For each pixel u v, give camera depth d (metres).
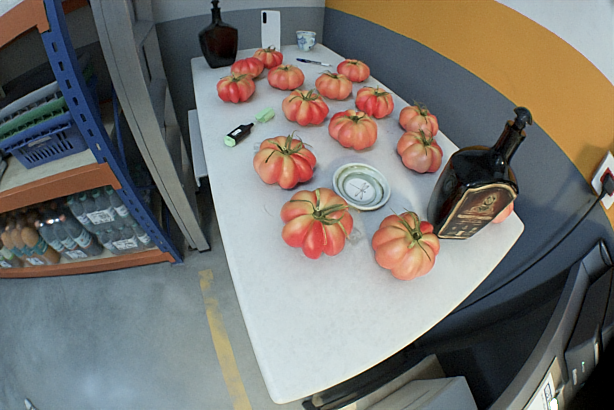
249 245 0.309
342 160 0.423
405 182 0.380
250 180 0.392
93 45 0.747
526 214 0.317
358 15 0.765
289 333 0.224
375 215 0.336
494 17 0.294
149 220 0.820
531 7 0.187
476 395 0.311
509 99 0.332
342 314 0.236
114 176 0.636
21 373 0.411
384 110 0.483
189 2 0.786
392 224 0.269
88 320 0.817
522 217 0.329
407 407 0.326
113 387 0.590
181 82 1.016
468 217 0.243
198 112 0.556
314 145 0.453
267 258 0.295
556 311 0.116
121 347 0.755
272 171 0.345
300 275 0.276
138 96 0.545
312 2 0.926
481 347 0.386
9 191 0.519
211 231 1.256
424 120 0.430
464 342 0.415
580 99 0.142
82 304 0.873
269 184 0.386
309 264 0.287
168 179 0.764
